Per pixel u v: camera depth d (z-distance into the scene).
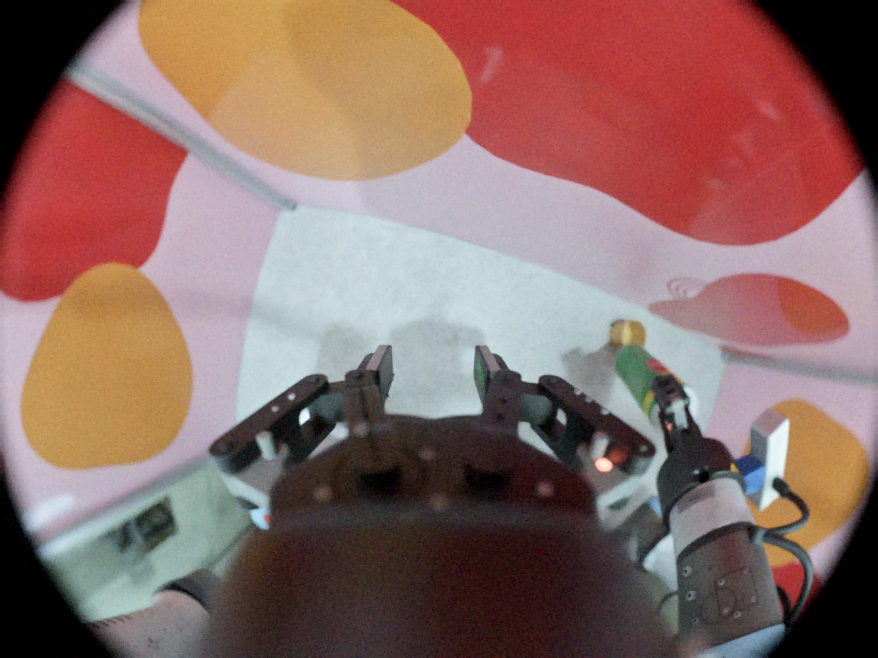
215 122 0.173
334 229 0.468
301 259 0.474
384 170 0.271
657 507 0.280
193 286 0.315
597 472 0.061
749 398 0.324
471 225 0.375
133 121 0.099
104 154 0.085
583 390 0.452
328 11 0.065
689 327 0.397
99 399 0.154
